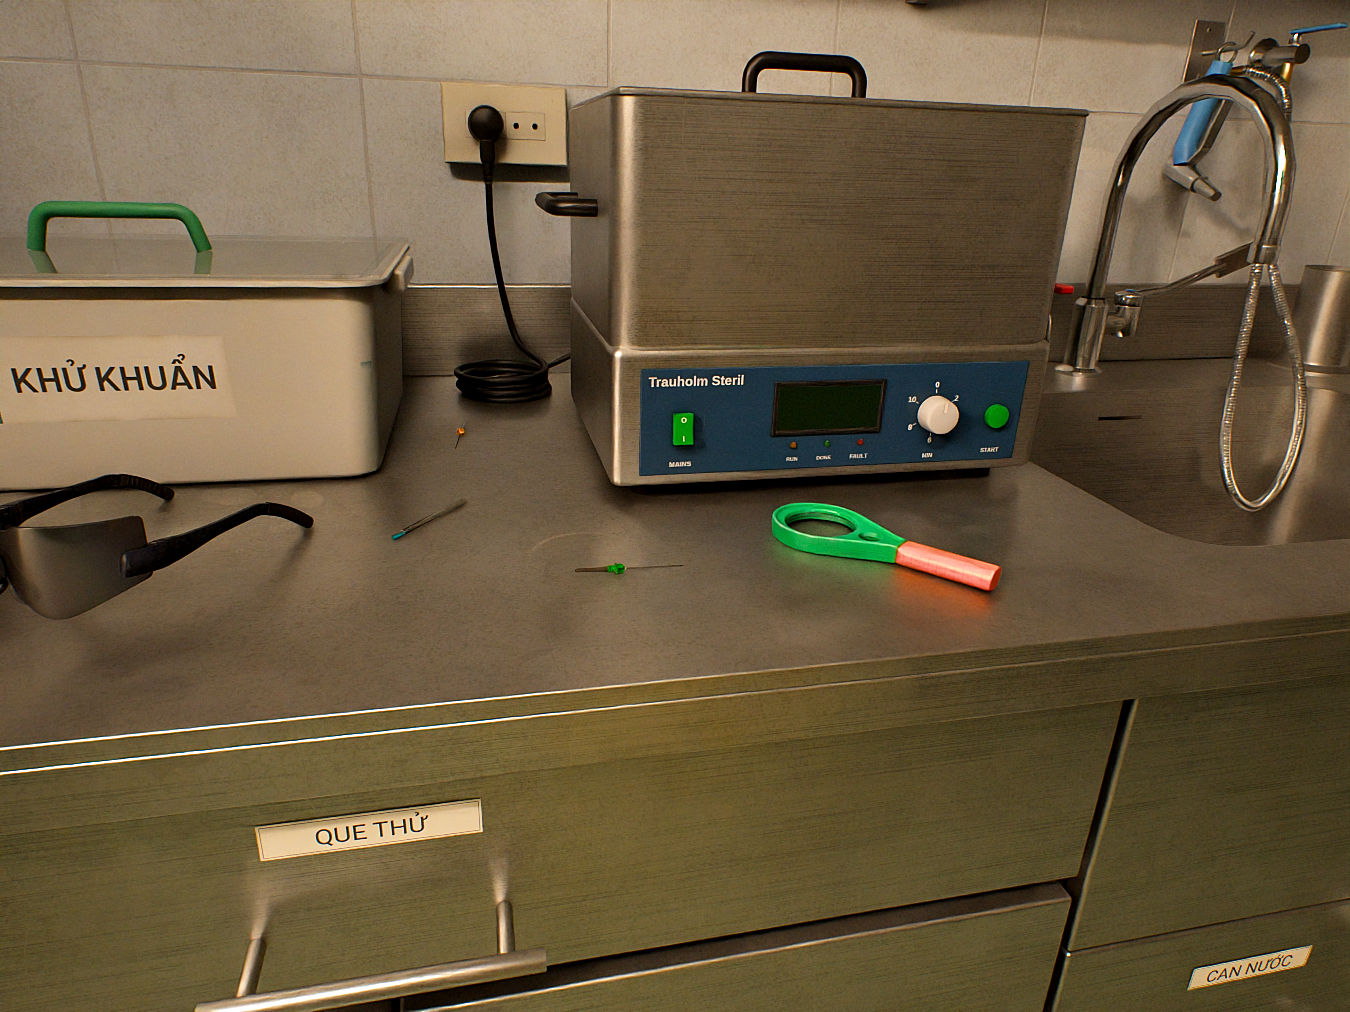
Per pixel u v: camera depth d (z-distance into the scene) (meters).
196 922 0.444
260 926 0.454
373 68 0.860
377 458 0.665
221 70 0.833
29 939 0.427
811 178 0.571
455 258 0.941
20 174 0.827
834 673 0.439
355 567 0.521
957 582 0.527
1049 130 0.595
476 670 0.422
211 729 0.375
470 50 0.873
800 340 0.610
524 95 0.877
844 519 0.597
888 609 0.492
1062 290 0.664
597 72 0.906
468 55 0.874
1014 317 0.641
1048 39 0.997
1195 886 0.620
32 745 0.360
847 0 0.934
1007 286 0.631
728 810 0.496
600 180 0.591
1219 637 0.491
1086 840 0.576
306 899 0.454
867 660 0.442
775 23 0.927
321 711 0.387
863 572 0.536
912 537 0.588
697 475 0.631
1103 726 0.539
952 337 0.636
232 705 0.389
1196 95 0.876
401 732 0.397
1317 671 0.520
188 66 0.826
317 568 0.518
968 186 0.597
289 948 0.463
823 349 0.618
